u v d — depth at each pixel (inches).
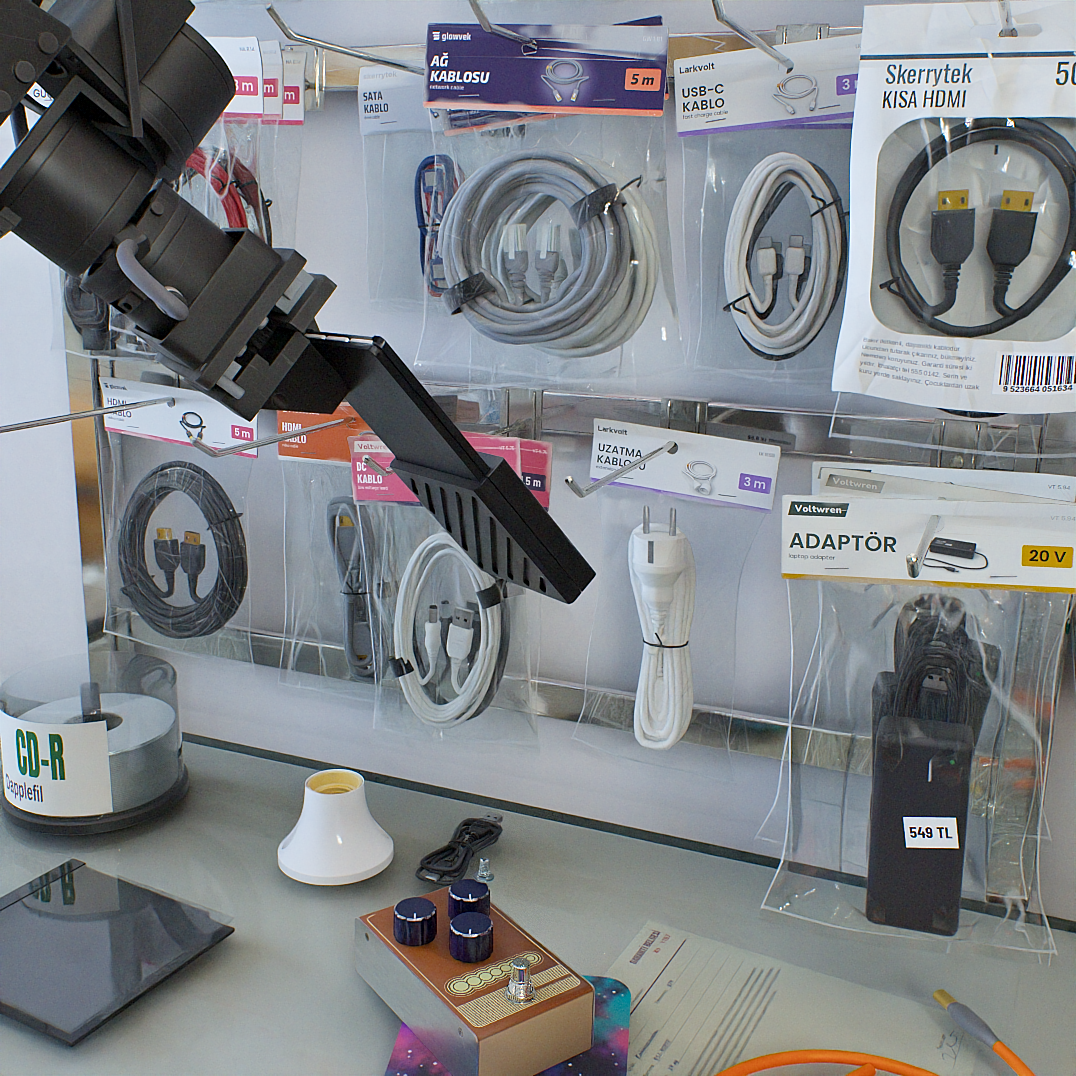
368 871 31.59
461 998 24.18
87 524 40.49
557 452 34.63
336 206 35.58
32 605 43.93
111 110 19.44
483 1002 24.07
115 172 19.36
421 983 24.66
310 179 35.71
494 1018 23.59
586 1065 24.59
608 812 36.63
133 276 18.43
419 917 25.77
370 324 36.02
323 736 40.16
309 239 36.17
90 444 39.66
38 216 19.05
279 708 40.61
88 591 41.14
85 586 41.14
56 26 18.10
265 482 38.76
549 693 35.50
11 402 42.13
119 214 19.36
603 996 26.82
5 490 43.17
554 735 36.76
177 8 19.54
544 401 33.49
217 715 41.72
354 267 35.80
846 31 28.45
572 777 36.84
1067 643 30.45
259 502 39.03
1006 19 21.08
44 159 18.70
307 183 35.78
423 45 32.54
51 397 41.39
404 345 35.74
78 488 40.29
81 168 19.00
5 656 45.04
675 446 31.34
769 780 34.38
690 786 35.38
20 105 20.76
